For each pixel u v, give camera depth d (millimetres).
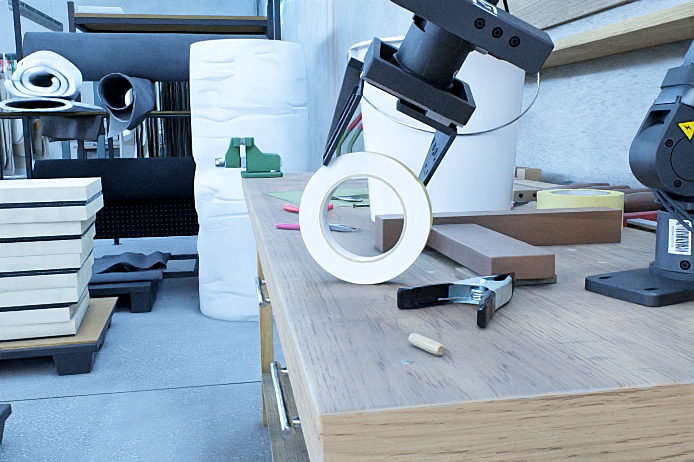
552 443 359
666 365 393
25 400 2604
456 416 347
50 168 4552
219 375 2833
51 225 2824
